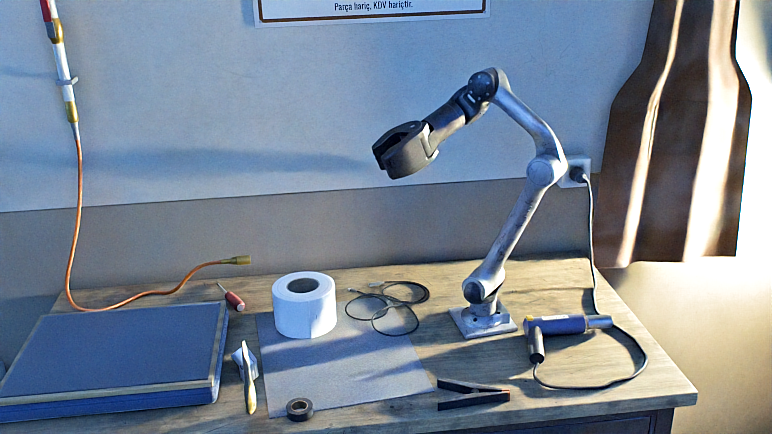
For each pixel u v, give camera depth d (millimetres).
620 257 2168
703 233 2197
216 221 2052
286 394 1604
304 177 2032
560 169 1591
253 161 1996
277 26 1861
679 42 1947
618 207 2107
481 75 1585
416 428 1528
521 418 1550
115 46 1837
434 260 2182
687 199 2118
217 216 2047
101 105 1890
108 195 1986
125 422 1536
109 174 1964
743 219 2252
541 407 1547
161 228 2041
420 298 1976
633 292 2310
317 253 2128
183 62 1871
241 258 1976
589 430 1624
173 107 1913
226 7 1831
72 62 1840
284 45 1884
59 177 1951
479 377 1647
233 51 1875
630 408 1574
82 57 1838
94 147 1930
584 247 2225
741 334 2426
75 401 1539
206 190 2013
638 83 1978
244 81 1908
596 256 2169
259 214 2059
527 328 1771
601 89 2032
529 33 1947
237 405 1578
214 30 1849
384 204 2092
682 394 1576
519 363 1692
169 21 1828
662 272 2293
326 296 1791
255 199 2040
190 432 1501
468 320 1826
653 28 1923
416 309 1924
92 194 1980
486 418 1539
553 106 2035
